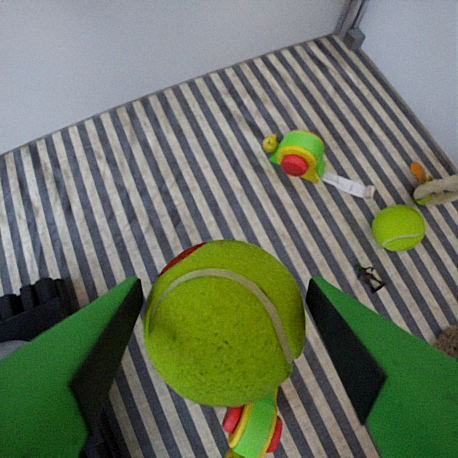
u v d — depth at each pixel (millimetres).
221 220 372
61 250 360
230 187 387
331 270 352
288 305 80
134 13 308
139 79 400
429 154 404
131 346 325
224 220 372
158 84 425
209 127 417
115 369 67
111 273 351
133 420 300
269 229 369
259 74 448
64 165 398
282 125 418
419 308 337
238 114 424
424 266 353
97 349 57
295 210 377
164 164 398
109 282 348
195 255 89
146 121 420
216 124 418
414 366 52
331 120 421
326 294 84
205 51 405
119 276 350
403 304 339
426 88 386
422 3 330
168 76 419
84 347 56
